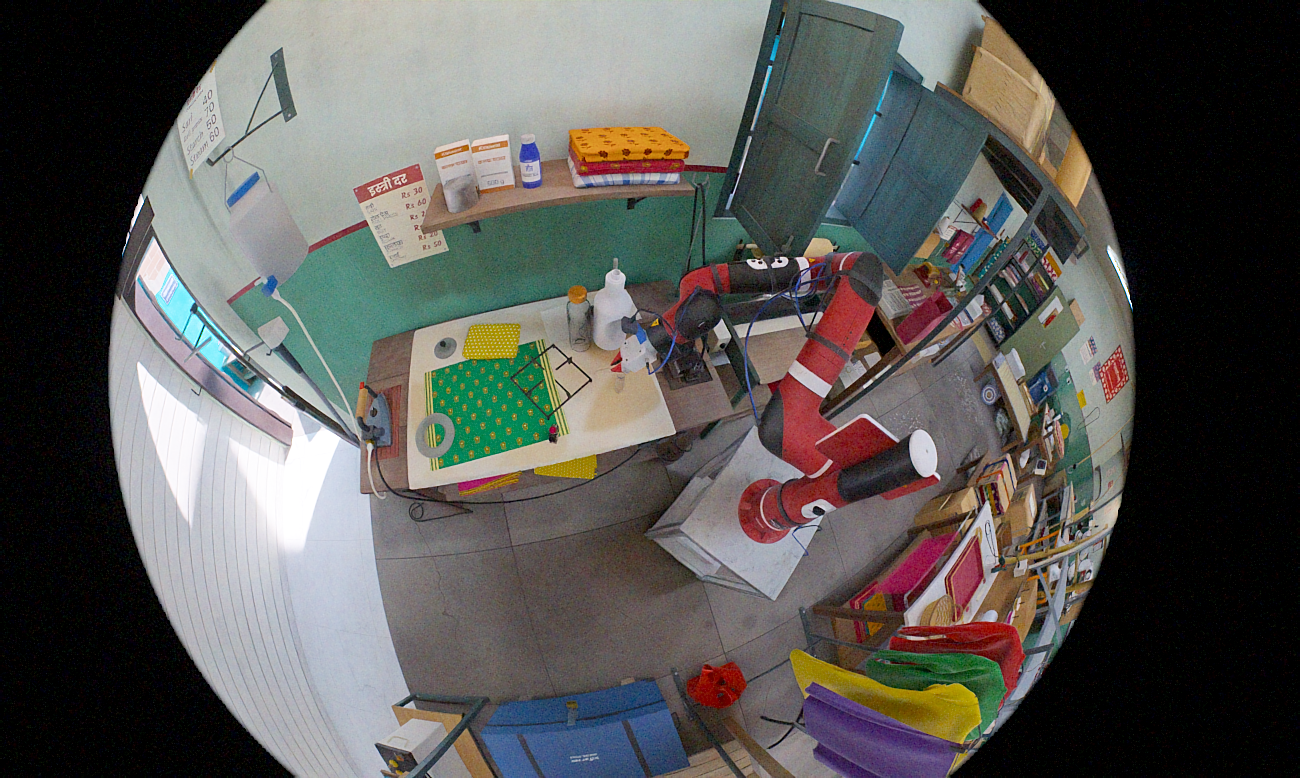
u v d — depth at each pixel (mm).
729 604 1344
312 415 928
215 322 505
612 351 1056
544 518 1529
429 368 973
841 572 1405
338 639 909
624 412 952
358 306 892
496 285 1075
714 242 1182
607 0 361
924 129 566
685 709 1000
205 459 582
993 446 1872
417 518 1425
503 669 1082
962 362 2450
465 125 564
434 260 885
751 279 715
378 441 807
